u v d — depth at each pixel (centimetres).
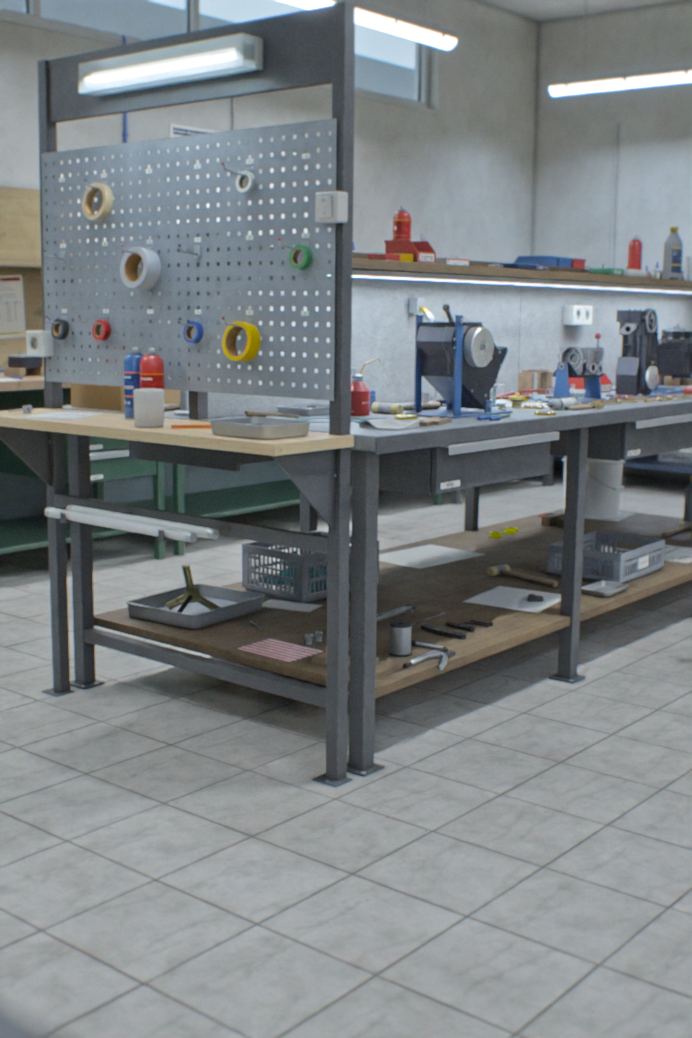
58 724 364.3
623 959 234.1
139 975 226.6
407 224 422.1
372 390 386.5
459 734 360.1
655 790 318.5
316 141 299.8
